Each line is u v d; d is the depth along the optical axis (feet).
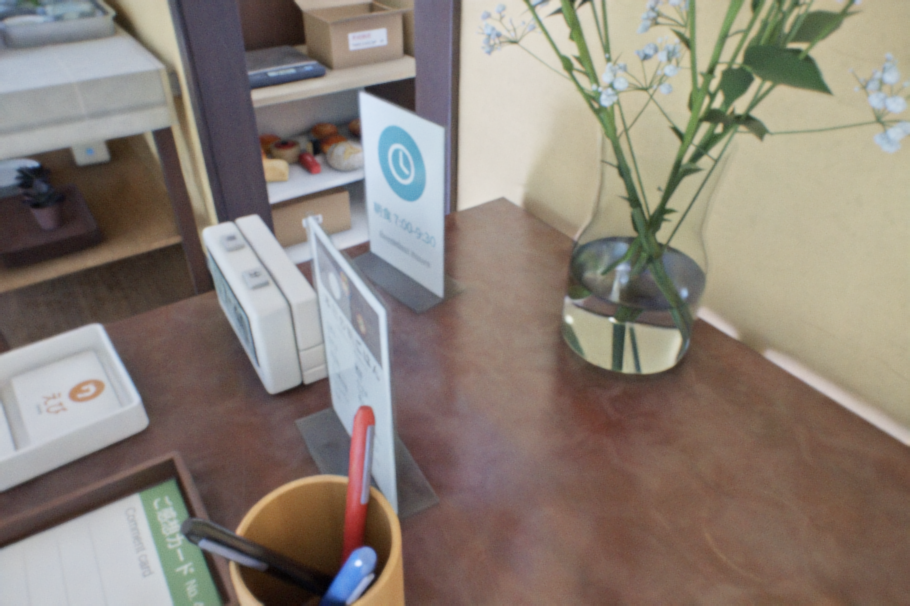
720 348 1.702
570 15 1.180
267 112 8.004
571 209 2.220
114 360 1.496
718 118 1.213
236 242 1.577
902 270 1.415
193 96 5.606
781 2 1.054
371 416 0.894
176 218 6.699
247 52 7.144
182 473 1.253
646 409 1.518
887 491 1.344
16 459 1.277
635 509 1.295
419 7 2.465
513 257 2.037
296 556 1.030
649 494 1.325
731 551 1.224
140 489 1.282
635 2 1.736
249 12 7.394
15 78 5.466
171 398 1.514
